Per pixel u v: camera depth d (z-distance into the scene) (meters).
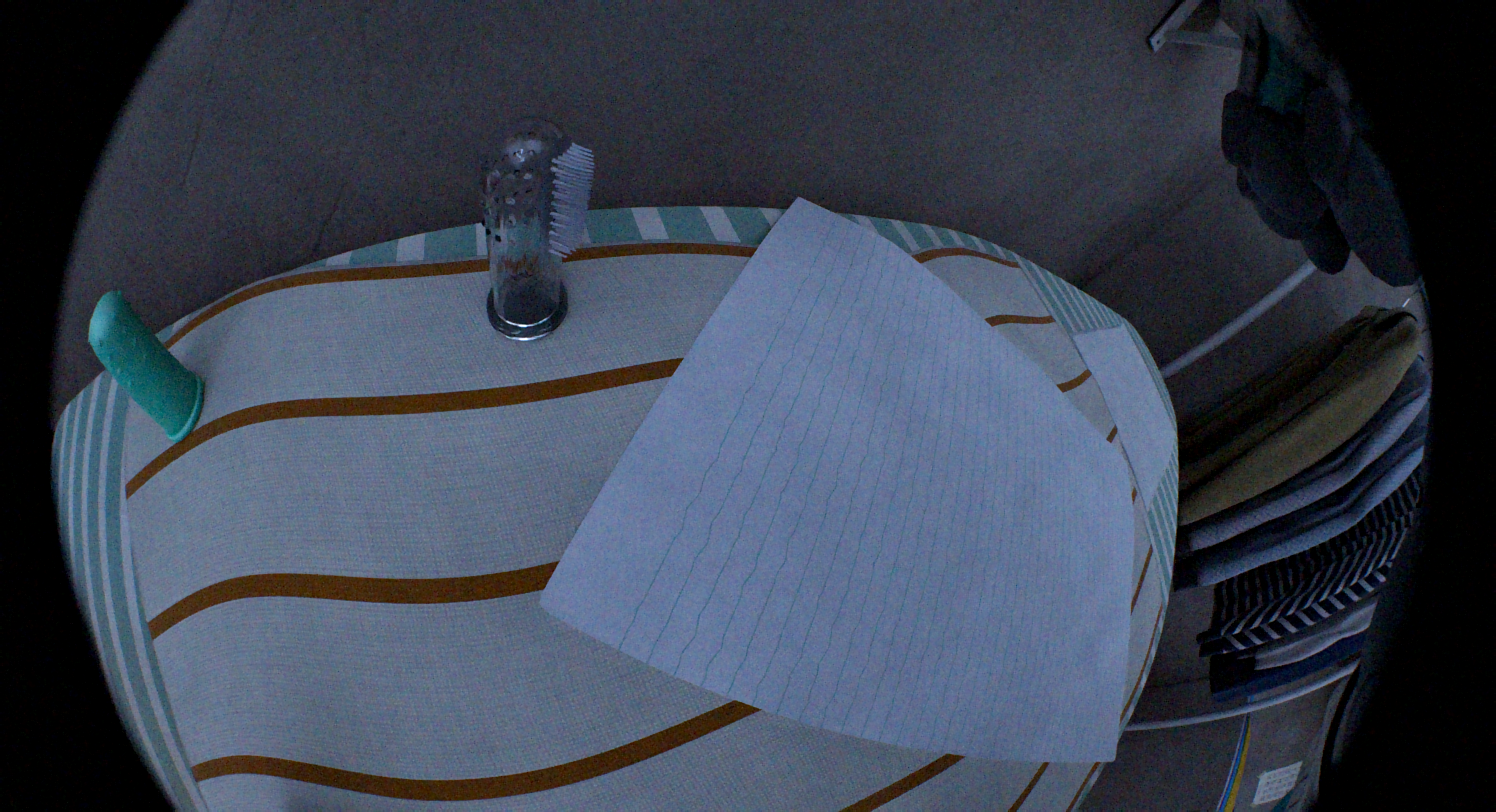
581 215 0.087
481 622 0.082
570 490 0.104
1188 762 0.365
